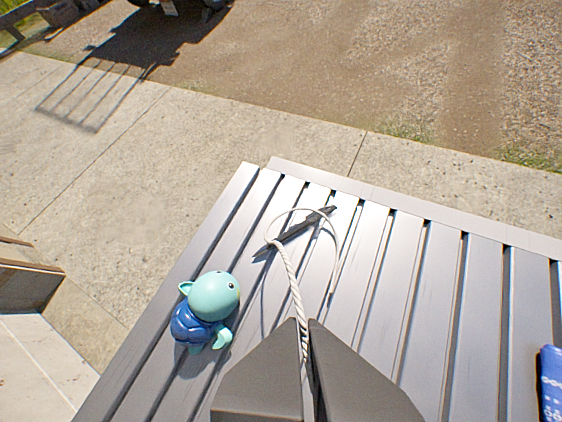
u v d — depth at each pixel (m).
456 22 1.879
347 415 0.053
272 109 1.676
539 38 1.619
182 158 1.561
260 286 0.272
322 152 1.401
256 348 0.081
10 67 2.840
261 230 0.295
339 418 0.053
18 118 2.173
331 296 0.253
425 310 0.225
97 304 1.132
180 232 1.267
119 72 2.334
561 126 1.240
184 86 2.015
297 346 0.085
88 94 2.202
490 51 1.635
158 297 0.272
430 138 1.331
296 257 0.271
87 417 0.223
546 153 1.174
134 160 1.624
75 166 1.690
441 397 0.201
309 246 0.287
